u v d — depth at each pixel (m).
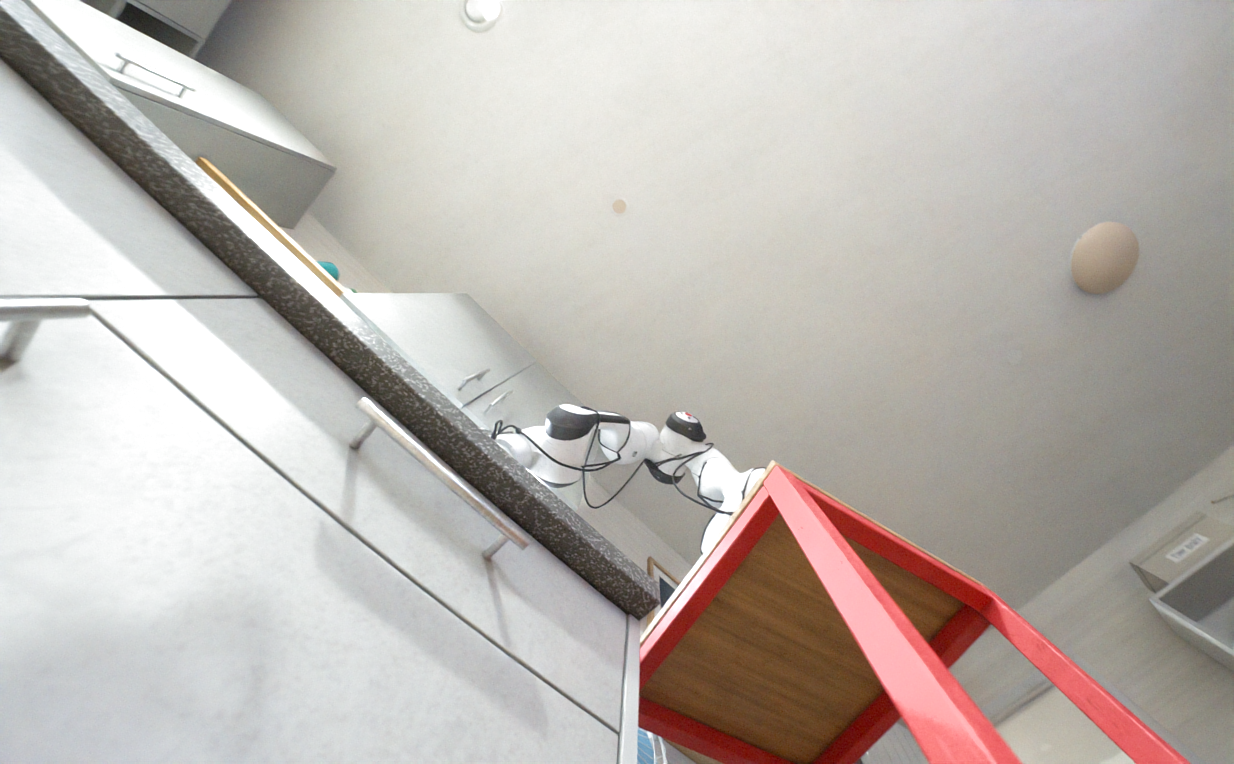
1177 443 2.075
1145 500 2.151
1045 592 2.269
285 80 1.673
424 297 1.308
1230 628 1.633
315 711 0.204
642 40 1.654
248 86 1.676
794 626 0.553
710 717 0.590
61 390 0.215
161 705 0.165
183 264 0.345
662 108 1.714
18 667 0.144
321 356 0.401
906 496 2.129
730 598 0.541
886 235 1.834
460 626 0.306
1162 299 1.901
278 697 0.197
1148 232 1.830
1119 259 1.772
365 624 0.255
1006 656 2.189
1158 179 1.776
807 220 1.819
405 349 0.999
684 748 1.134
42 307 0.200
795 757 0.611
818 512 0.401
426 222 1.812
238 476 0.259
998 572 2.245
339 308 0.419
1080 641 1.999
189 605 0.196
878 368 1.973
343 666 0.228
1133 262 1.788
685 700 0.582
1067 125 1.726
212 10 1.388
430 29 1.637
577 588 0.446
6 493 0.172
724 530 0.524
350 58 1.658
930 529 2.176
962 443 2.064
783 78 1.688
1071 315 1.918
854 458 2.078
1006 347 1.952
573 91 1.697
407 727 0.230
